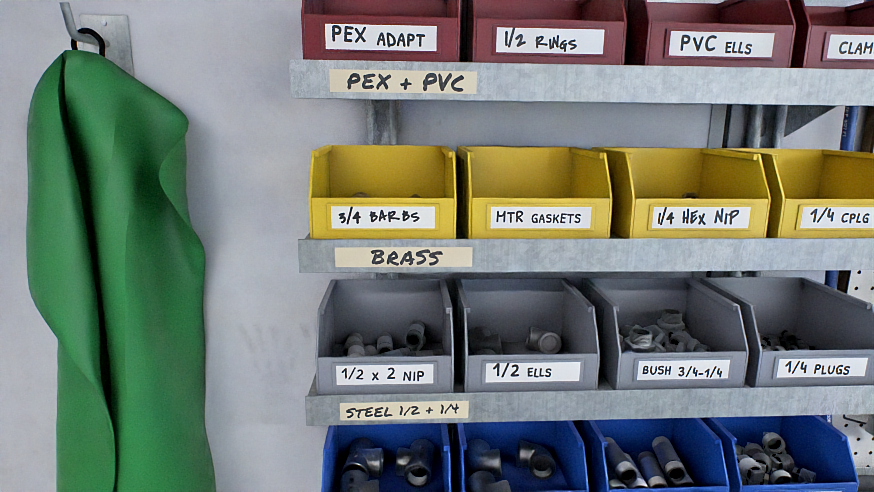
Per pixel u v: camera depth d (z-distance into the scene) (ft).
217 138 2.580
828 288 2.593
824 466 2.642
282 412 2.904
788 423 2.890
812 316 2.717
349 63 1.913
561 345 2.569
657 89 1.994
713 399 2.287
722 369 2.279
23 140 2.532
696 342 2.492
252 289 2.749
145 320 2.364
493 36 1.940
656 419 2.898
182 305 2.634
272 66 2.524
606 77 1.974
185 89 2.524
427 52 1.939
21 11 2.414
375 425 2.812
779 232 2.169
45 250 2.174
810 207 2.146
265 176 2.631
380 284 2.649
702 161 2.608
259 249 2.707
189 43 2.482
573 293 2.503
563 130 2.665
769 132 2.710
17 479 2.901
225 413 2.887
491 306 2.707
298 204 2.669
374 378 2.198
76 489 2.476
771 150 2.616
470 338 2.612
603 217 2.114
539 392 2.234
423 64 1.928
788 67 2.030
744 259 2.158
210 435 2.909
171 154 2.293
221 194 2.638
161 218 2.530
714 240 2.134
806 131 2.736
